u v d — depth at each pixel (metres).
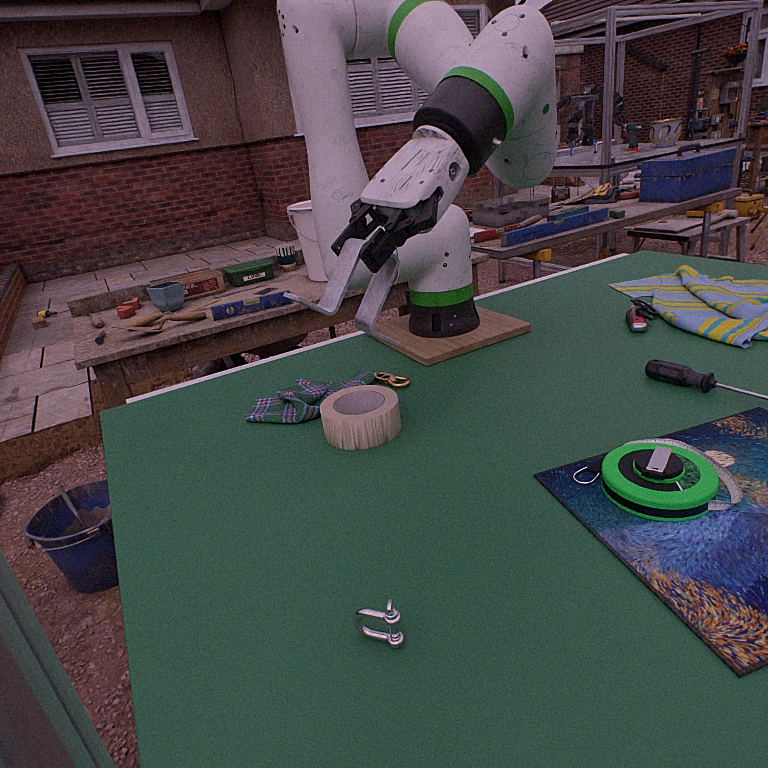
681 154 2.627
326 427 0.818
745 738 0.384
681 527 0.572
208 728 0.440
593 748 0.390
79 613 1.736
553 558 0.560
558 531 0.595
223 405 1.005
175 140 7.421
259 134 7.246
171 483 0.783
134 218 7.486
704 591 0.496
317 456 0.800
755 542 0.541
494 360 1.037
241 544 0.642
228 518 0.691
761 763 0.368
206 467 0.811
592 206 2.785
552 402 0.860
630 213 2.486
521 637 0.480
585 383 0.904
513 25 0.628
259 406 0.973
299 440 0.850
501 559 0.568
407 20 0.905
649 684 0.428
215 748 0.425
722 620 0.467
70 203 7.075
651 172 2.636
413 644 0.488
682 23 3.958
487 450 0.758
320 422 0.896
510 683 0.443
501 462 0.728
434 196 0.598
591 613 0.494
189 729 0.441
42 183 6.875
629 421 0.781
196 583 0.592
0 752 0.121
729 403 0.791
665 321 1.107
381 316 4.169
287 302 1.747
